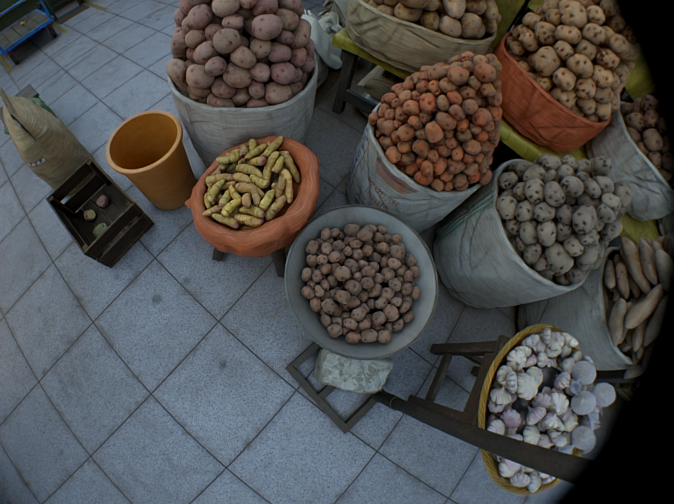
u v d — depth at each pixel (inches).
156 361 38.20
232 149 37.11
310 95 37.30
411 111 27.82
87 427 33.11
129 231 43.60
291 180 30.43
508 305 32.73
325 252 28.24
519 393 16.92
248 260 45.15
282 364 38.03
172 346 39.24
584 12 18.58
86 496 28.00
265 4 26.36
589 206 19.24
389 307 25.39
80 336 39.48
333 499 28.92
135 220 48.29
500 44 30.72
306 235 29.51
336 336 24.87
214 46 28.46
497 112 23.56
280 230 27.66
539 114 27.57
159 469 30.99
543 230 22.78
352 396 35.61
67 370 36.90
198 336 39.94
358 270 27.73
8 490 26.35
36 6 89.75
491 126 24.52
